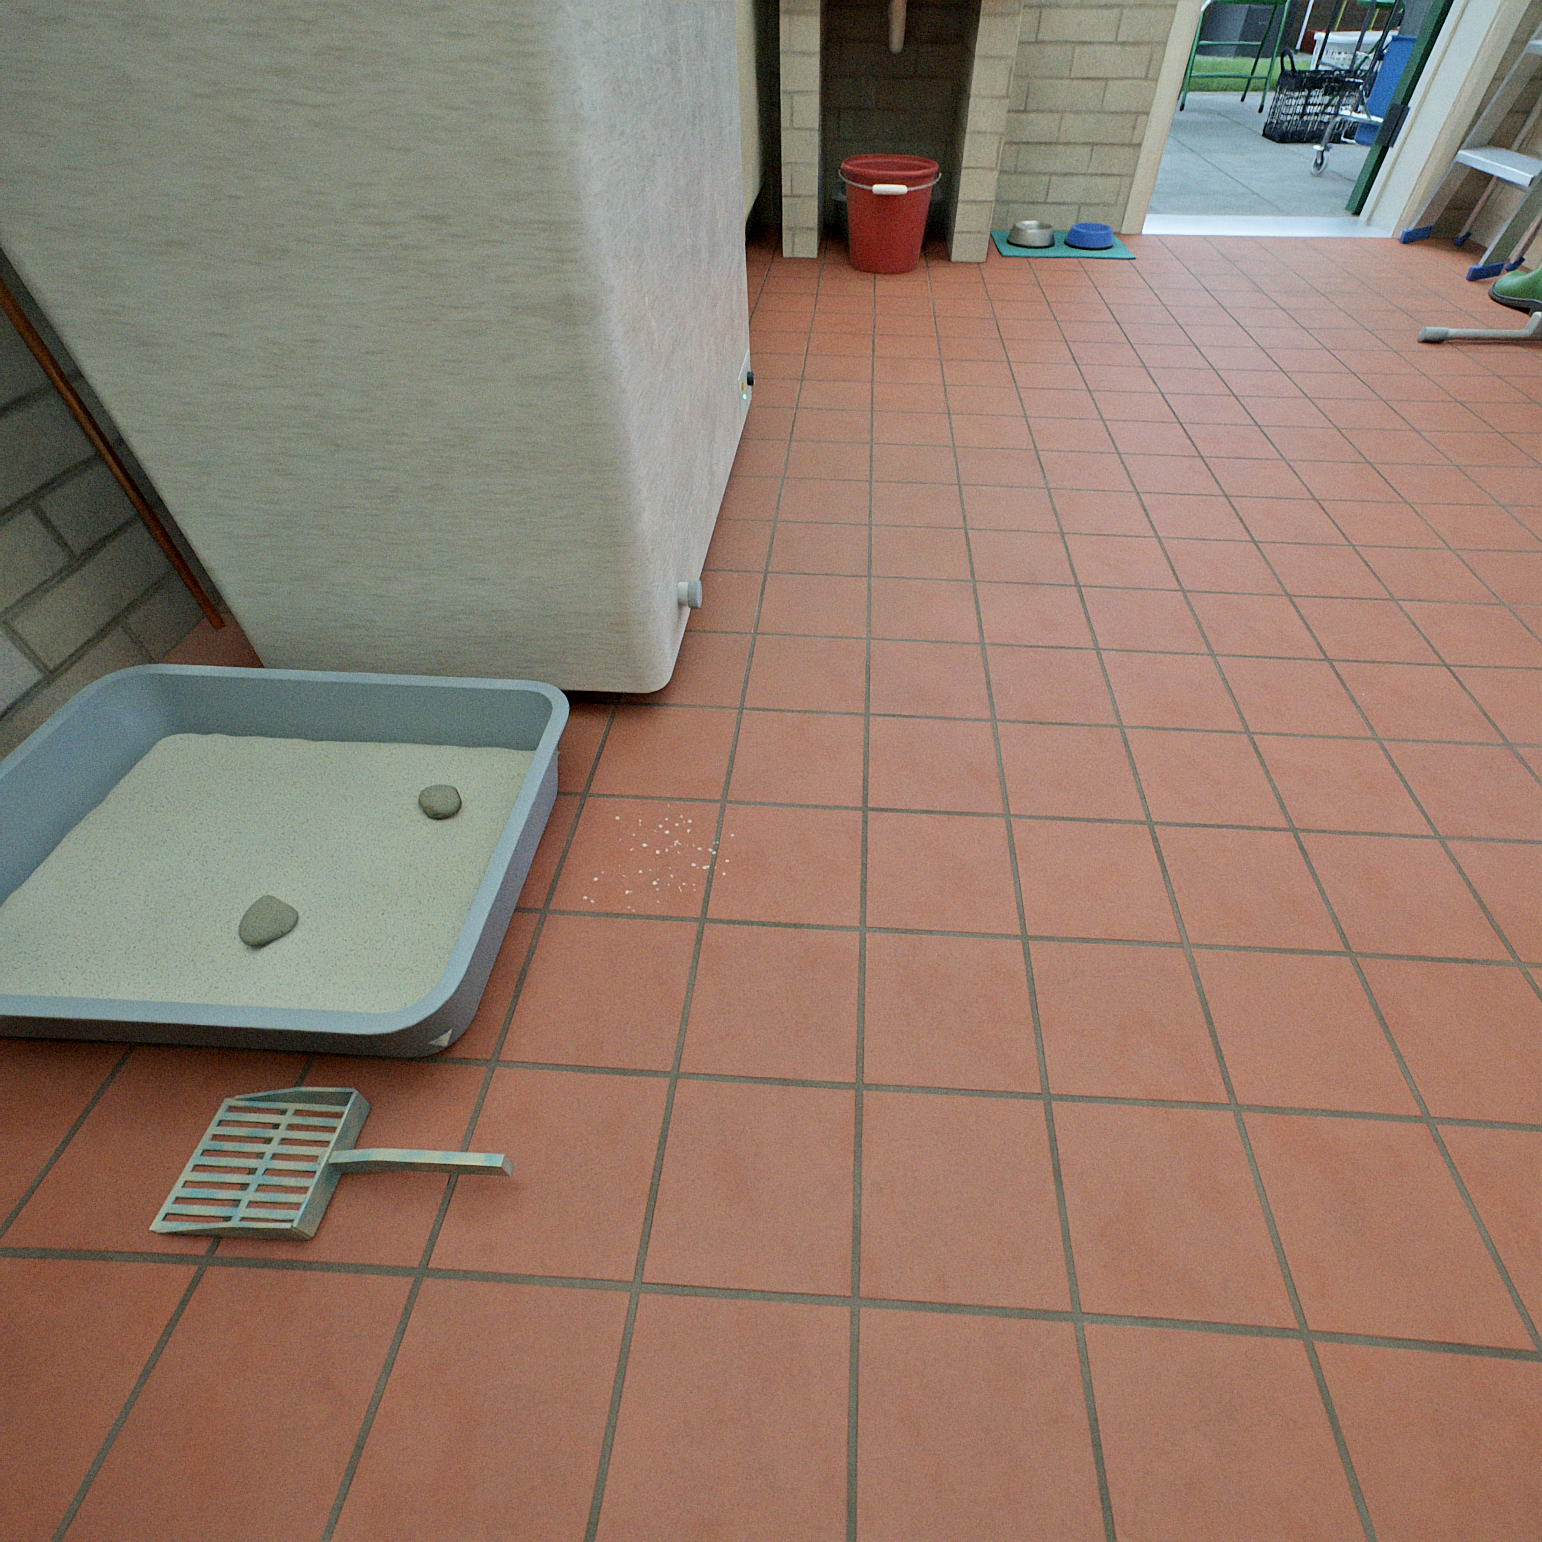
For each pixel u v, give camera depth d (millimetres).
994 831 851
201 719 876
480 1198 596
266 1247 573
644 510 791
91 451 928
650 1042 683
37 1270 564
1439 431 1574
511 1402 514
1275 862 826
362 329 662
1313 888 804
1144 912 781
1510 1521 485
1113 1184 609
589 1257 571
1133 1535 476
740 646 1066
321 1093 622
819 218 2412
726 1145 626
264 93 558
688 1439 502
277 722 873
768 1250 575
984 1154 623
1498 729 972
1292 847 840
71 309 666
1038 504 1347
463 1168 578
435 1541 471
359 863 759
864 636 1084
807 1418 510
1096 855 830
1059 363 1807
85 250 634
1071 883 805
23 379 853
